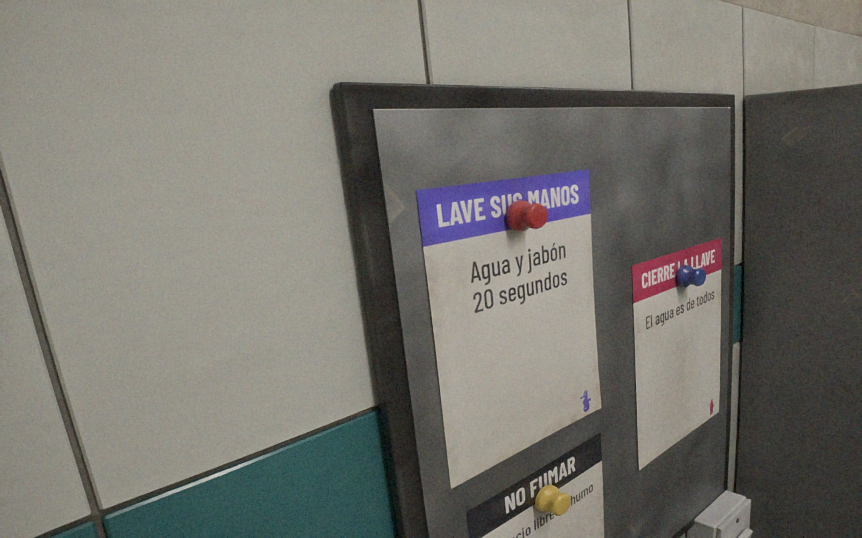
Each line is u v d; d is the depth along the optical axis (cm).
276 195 27.8
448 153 33.0
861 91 51.5
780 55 64.1
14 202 21.1
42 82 21.2
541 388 40.9
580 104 40.4
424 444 34.4
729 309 60.2
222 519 27.9
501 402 38.3
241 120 26.3
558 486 43.6
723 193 55.9
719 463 63.1
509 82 37.0
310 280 29.5
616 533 50.4
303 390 30.0
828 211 55.7
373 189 30.2
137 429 24.9
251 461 28.6
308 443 30.5
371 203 30.2
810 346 59.8
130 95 23.2
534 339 39.8
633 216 46.1
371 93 29.5
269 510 29.5
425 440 34.4
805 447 62.5
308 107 28.3
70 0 21.5
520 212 36.0
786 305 60.6
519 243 37.7
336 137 29.5
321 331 30.3
